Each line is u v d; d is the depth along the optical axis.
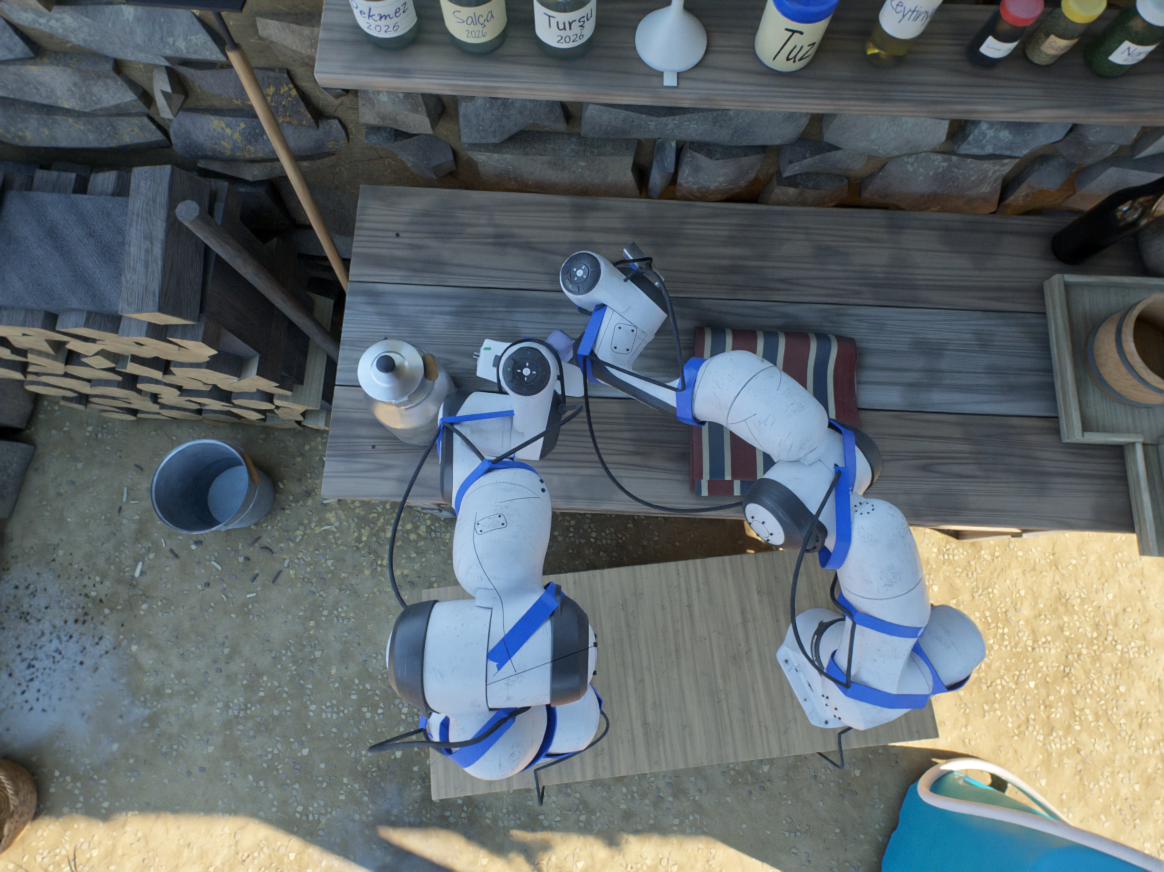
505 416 0.950
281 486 2.063
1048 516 1.270
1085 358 1.319
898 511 0.873
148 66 1.238
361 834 1.864
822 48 0.934
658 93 0.914
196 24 1.123
